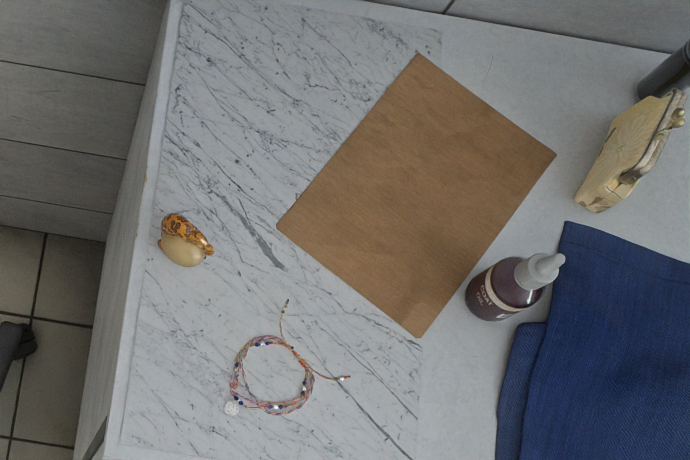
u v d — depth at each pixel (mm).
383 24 815
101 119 1124
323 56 803
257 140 780
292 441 721
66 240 1547
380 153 783
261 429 722
